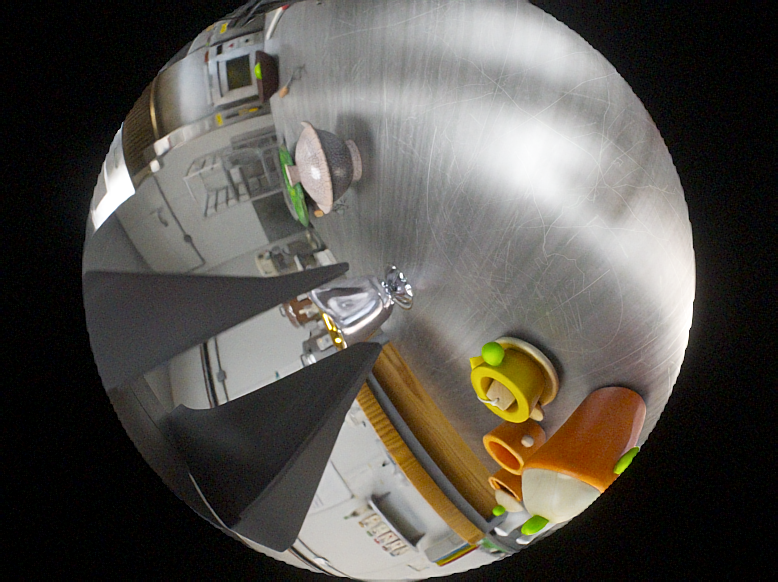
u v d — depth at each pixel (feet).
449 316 0.690
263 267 7.566
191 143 5.356
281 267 7.912
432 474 0.962
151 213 5.596
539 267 0.352
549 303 0.357
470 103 0.319
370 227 0.950
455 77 0.309
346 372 0.212
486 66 0.249
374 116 0.573
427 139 0.452
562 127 0.213
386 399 1.283
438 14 0.229
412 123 0.465
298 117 1.230
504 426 0.506
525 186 0.314
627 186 0.167
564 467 0.166
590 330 0.290
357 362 0.223
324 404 0.175
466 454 1.090
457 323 0.665
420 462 1.016
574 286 0.300
